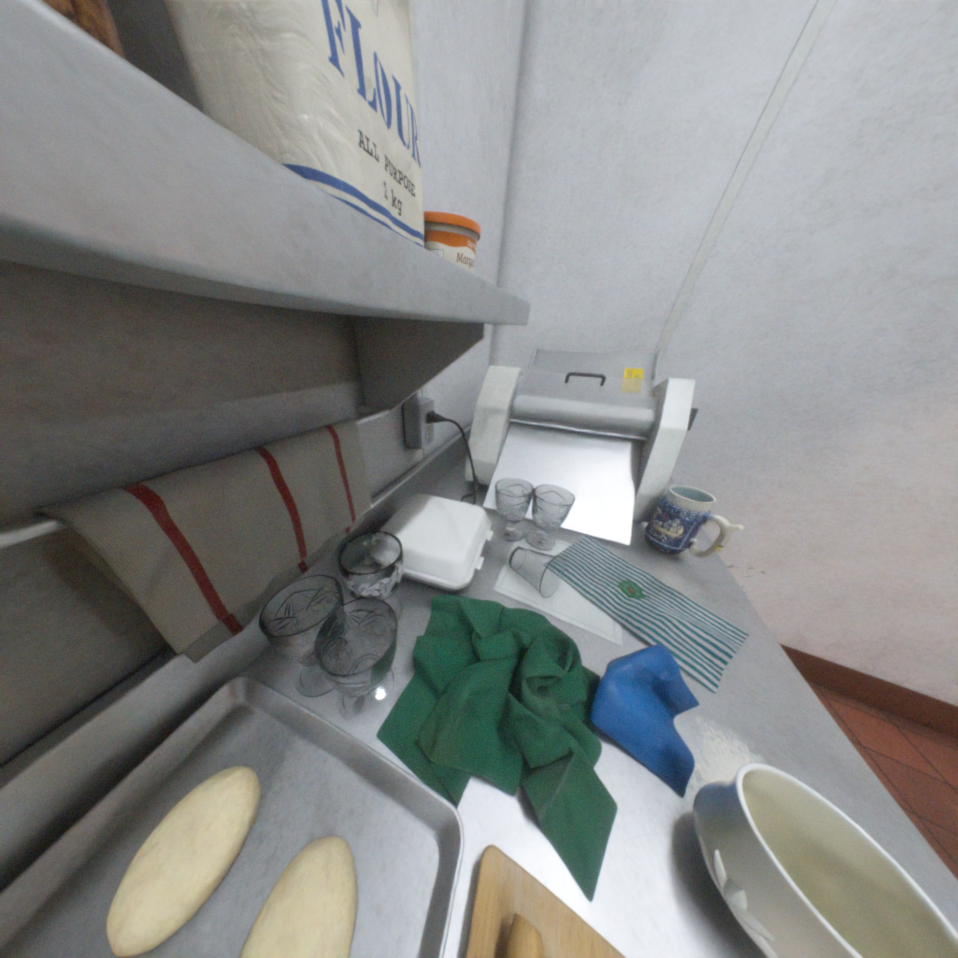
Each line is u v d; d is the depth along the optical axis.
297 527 0.374
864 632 1.191
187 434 0.308
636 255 0.923
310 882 0.248
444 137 0.608
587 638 0.468
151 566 0.251
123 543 0.235
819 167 0.775
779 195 0.803
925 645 1.148
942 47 0.701
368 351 0.482
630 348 1.024
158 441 0.291
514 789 0.317
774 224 0.822
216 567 0.305
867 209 0.780
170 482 0.256
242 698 0.378
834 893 0.276
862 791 0.359
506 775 0.325
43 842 0.292
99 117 0.066
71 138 0.064
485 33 0.678
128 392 0.268
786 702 0.420
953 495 0.948
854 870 0.259
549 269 1.011
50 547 0.255
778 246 0.833
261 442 0.377
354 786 0.318
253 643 0.412
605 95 0.833
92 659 0.296
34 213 0.061
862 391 0.901
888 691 1.260
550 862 0.288
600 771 0.338
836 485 1.011
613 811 0.313
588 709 0.384
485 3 0.659
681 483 1.161
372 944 0.256
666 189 0.854
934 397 0.873
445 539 0.541
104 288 0.249
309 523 0.390
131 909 0.250
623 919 0.272
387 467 0.662
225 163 0.083
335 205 0.112
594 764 0.340
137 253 0.071
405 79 0.245
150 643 0.330
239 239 0.087
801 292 0.854
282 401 0.391
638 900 0.279
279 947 0.231
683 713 0.393
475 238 0.396
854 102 0.738
